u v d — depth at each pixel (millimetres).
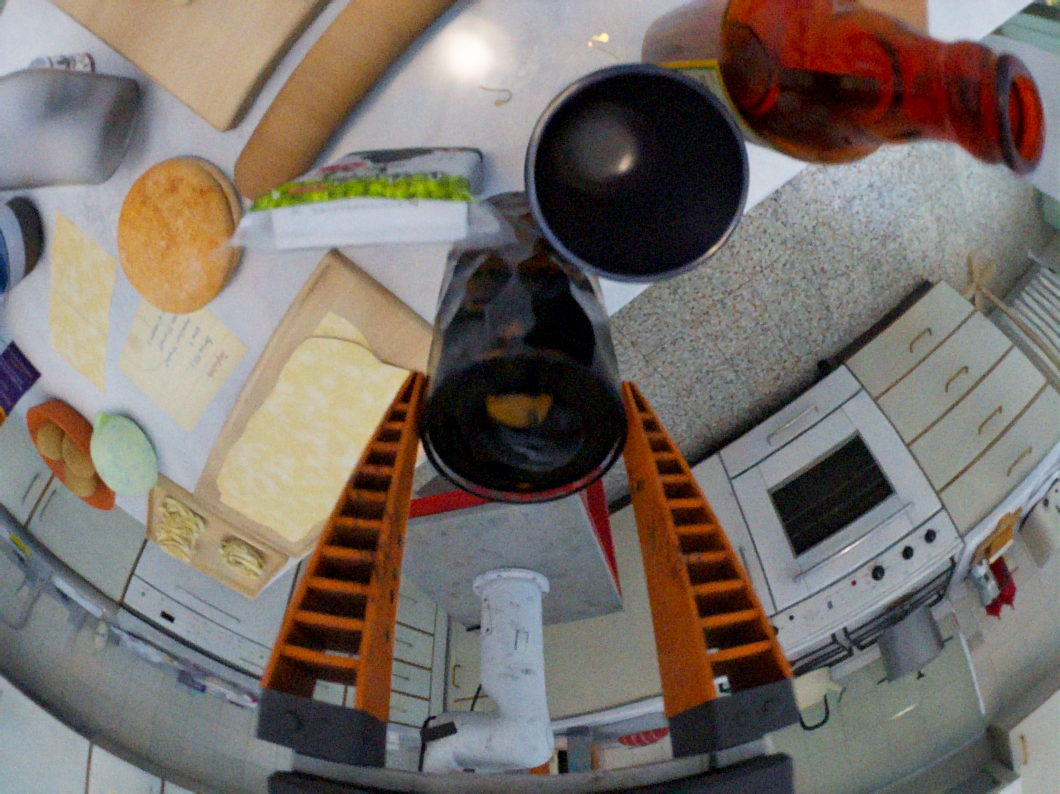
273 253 241
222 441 335
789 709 66
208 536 451
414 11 135
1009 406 649
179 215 180
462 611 765
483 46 175
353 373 289
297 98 152
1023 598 601
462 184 140
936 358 922
